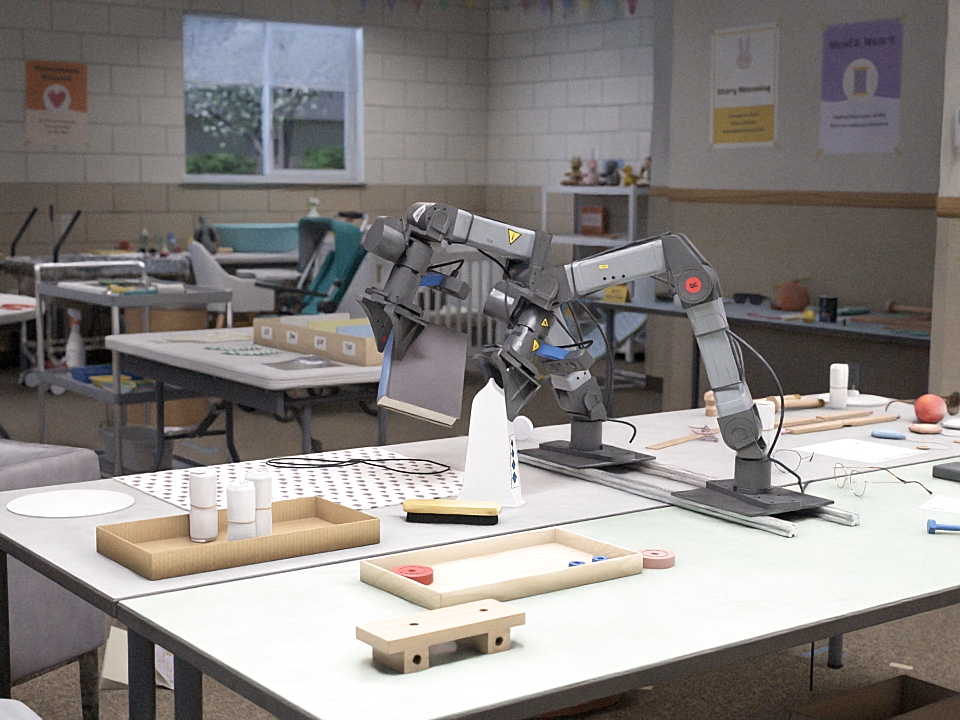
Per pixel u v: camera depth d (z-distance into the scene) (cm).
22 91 986.9
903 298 628.5
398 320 260.9
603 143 1104.8
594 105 1110.3
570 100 1131.6
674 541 233.8
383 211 1167.0
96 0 1010.2
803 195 667.5
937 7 605.4
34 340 976.3
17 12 979.1
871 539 236.5
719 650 181.9
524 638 184.1
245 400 442.3
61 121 1004.5
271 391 429.0
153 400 536.0
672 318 741.3
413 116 1174.1
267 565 217.0
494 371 260.7
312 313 813.6
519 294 260.1
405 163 1174.3
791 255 676.5
